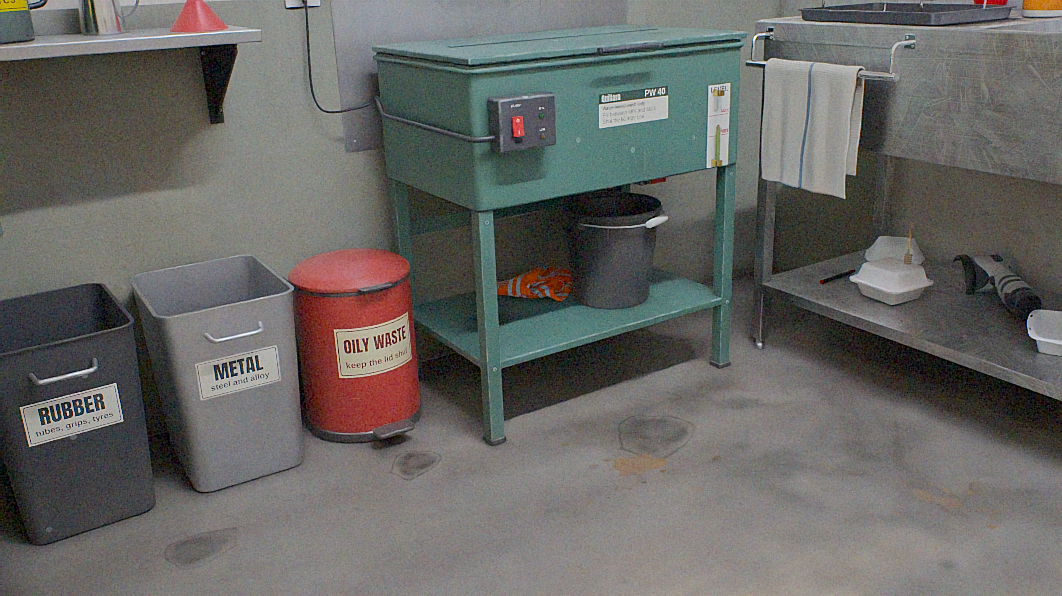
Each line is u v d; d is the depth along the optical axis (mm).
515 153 2010
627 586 1688
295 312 2194
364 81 2354
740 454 2117
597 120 2105
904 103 2084
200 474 2017
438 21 2421
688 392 2426
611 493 1982
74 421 1827
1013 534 1797
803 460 2083
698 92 2246
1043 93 1821
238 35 1895
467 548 1814
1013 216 2541
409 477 2071
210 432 1993
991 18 2172
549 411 2350
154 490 1989
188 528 1911
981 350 2122
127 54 2046
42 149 2004
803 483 1994
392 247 2521
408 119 2193
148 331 2056
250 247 2308
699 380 2491
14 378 1741
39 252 2054
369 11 2314
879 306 2403
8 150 1970
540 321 2370
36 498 1830
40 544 1868
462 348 2223
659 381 2494
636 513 1908
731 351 2665
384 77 2256
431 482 2048
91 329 2113
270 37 2203
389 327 2174
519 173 2029
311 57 2268
